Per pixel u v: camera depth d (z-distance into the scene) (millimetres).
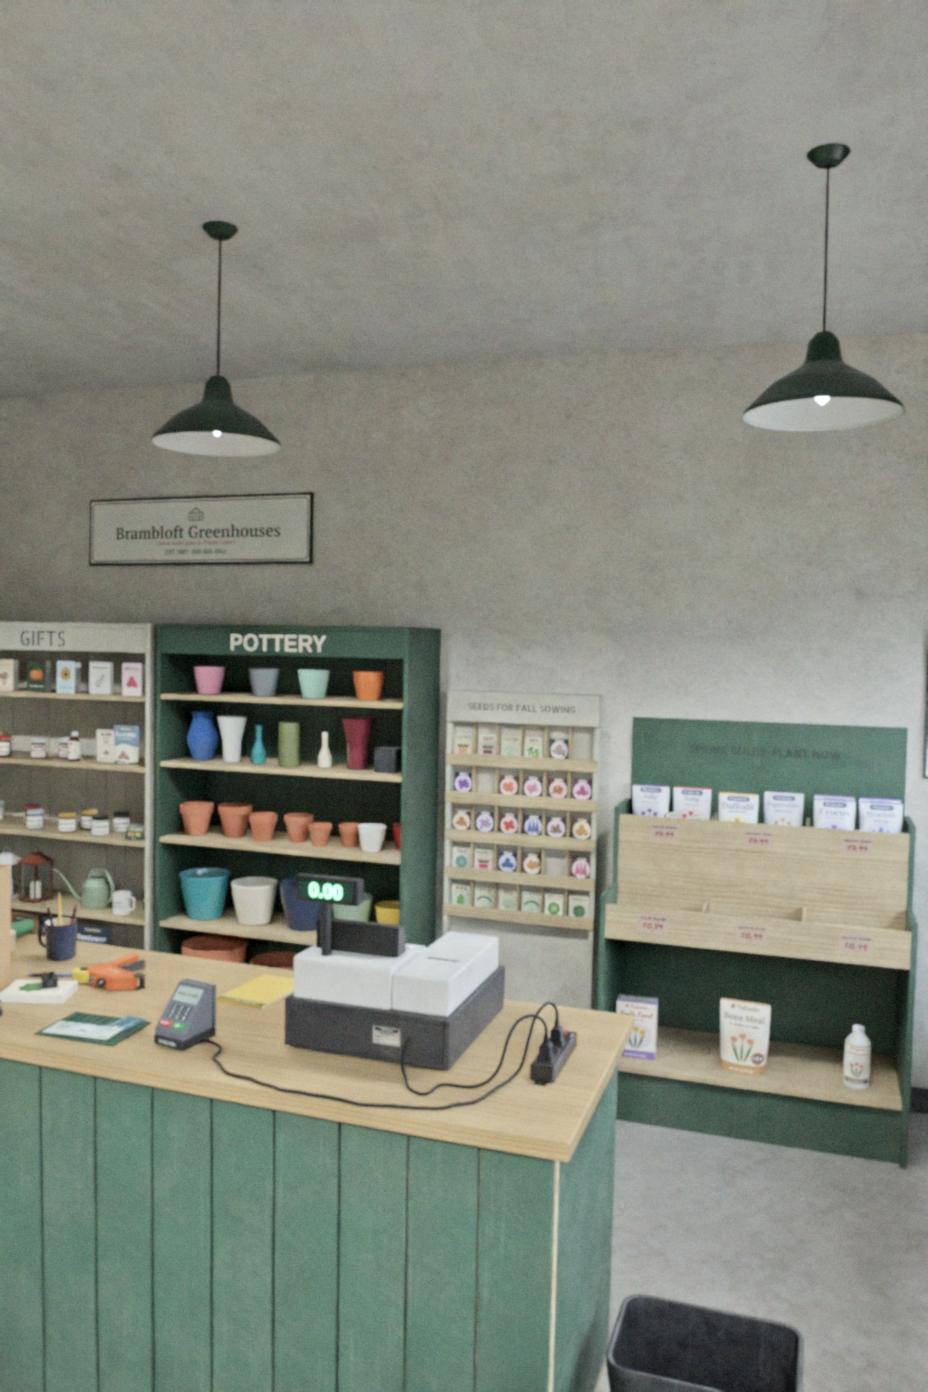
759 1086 3743
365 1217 1966
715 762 4218
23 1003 2440
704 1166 3588
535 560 4445
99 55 2158
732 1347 2175
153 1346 2143
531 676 4470
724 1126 3808
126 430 5082
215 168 2683
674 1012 4308
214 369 4699
